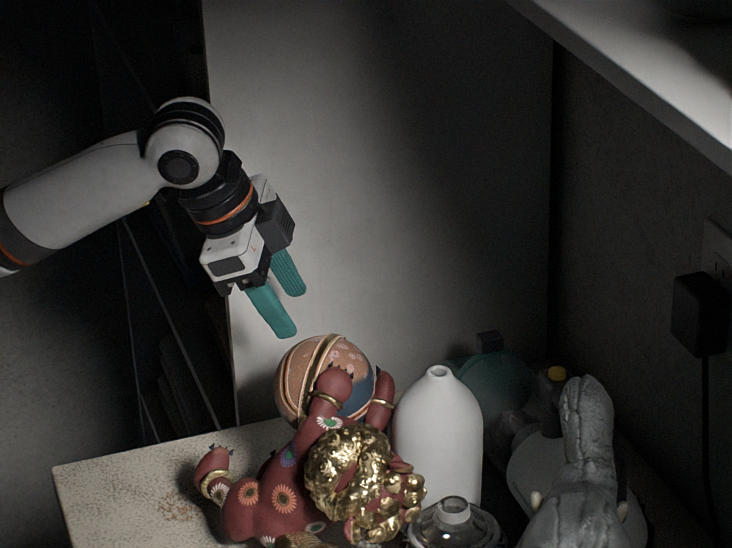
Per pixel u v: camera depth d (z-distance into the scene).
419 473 1.434
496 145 1.648
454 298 1.719
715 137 0.909
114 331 2.580
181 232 2.121
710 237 1.390
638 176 1.515
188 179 1.390
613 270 1.610
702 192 1.399
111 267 2.526
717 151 0.909
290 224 1.469
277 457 1.428
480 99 1.617
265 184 1.490
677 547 1.465
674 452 1.553
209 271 1.437
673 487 1.570
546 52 1.617
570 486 1.198
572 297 1.726
